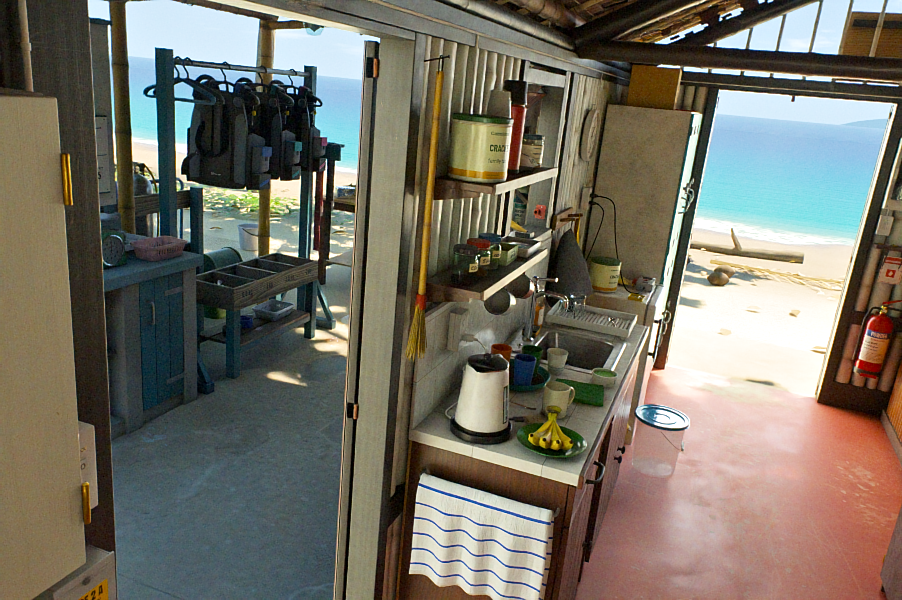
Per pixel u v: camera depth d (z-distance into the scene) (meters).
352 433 1.946
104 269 3.367
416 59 1.642
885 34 4.307
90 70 0.840
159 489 3.155
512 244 2.308
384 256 1.781
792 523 3.373
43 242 0.611
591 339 2.982
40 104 0.585
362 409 1.916
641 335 3.097
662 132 3.951
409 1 1.554
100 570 0.953
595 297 3.773
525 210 3.404
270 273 4.600
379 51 1.658
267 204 5.296
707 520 3.326
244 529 2.937
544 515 1.909
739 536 3.226
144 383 3.623
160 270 3.527
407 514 2.139
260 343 4.545
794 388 5.072
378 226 1.767
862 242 4.526
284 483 3.289
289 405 4.062
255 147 4.149
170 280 3.655
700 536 3.196
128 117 3.947
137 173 4.452
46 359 0.637
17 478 0.633
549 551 1.977
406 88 1.655
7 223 0.578
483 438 1.998
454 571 2.052
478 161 1.819
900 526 2.811
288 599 2.572
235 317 4.232
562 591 2.086
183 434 3.637
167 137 3.766
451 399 2.277
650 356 4.004
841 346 4.714
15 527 0.642
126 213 4.076
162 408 3.808
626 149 4.042
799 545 3.205
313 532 2.959
